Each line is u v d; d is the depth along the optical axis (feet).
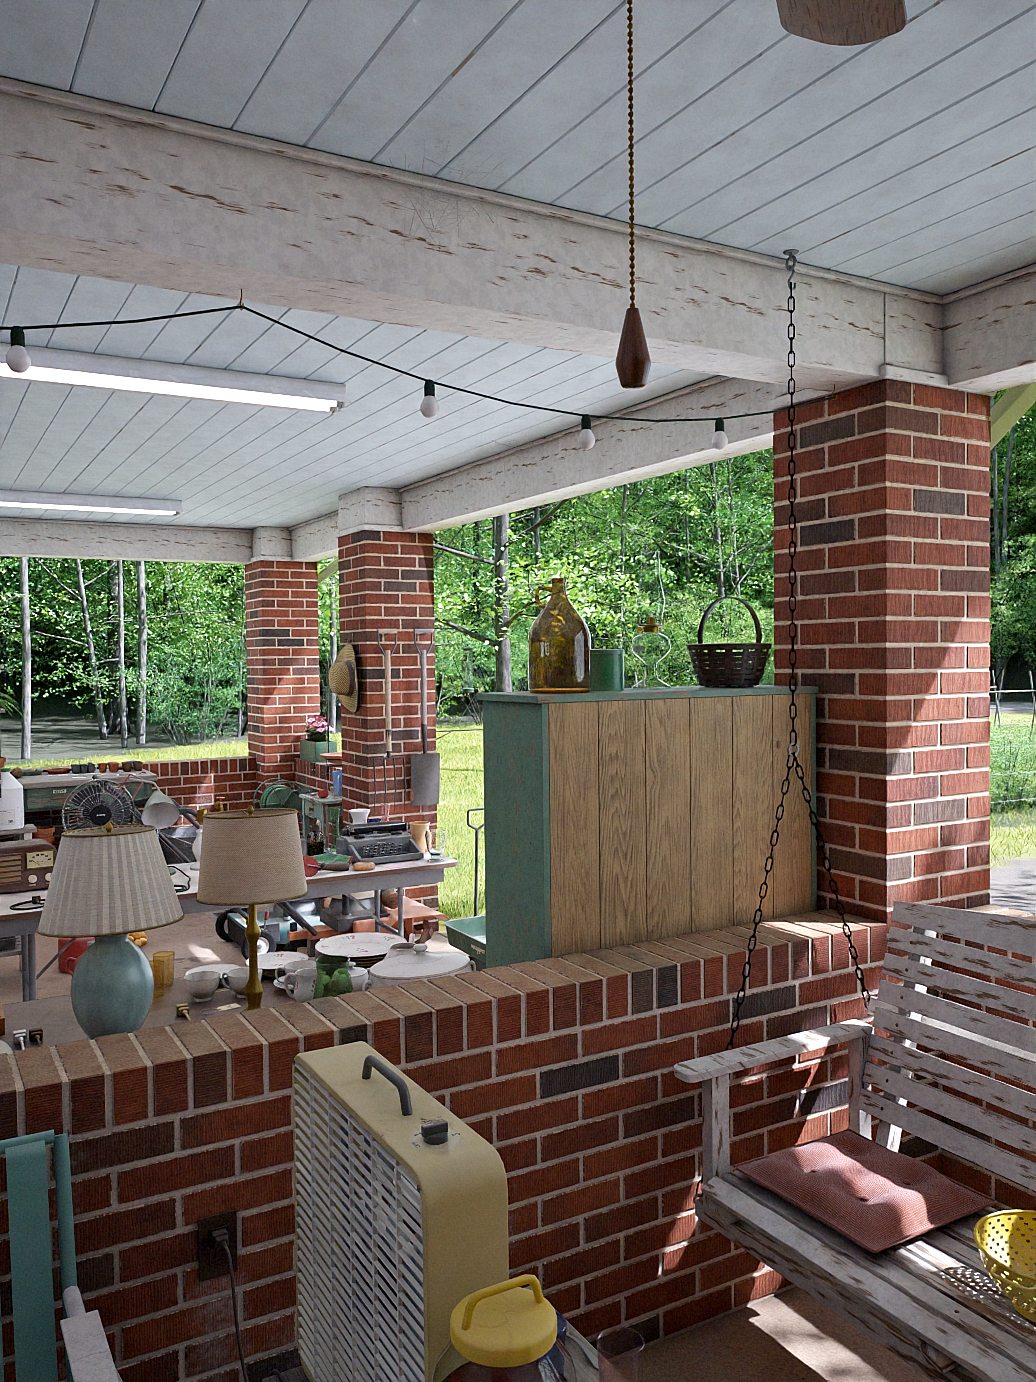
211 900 7.862
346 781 20.648
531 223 7.453
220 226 6.395
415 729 20.113
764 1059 8.062
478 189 7.163
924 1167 7.519
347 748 20.587
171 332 10.283
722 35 5.461
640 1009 8.014
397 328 10.242
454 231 7.161
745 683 9.729
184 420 14.048
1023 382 9.431
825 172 7.045
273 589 25.346
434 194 6.747
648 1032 8.055
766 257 8.431
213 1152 6.450
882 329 9.191
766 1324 8.377
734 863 9.358
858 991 9.171
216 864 7.879
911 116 6.308
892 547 9.254
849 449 9.544
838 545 9.700
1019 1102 7.456
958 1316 6.166
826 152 6.749
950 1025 8.264
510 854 8.841
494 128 6.393
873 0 3.773
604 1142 7.872
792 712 9.662
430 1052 7.154
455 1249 4.262
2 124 5.807
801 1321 8.410
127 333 10.298
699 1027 8.298
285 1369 6.698
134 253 6.209
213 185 6.370
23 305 9.457
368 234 6.860
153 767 24.743
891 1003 8.527
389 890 17.348
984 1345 5.890
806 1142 8.902
